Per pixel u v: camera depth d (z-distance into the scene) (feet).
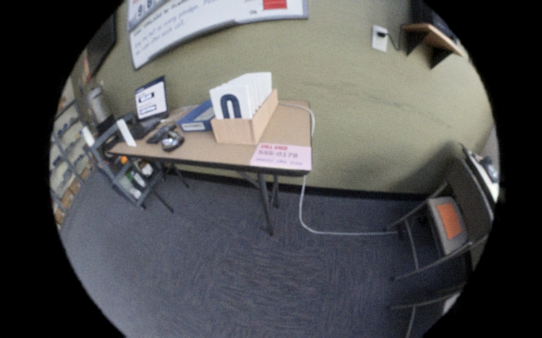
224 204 3.574
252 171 1.029
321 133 2.434
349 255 2.436
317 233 2.908
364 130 2.182
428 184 2.544
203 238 2.872
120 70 1.704
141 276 1.841
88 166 4.824
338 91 1.854
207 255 2.579
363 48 1.277
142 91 1.819
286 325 1.517
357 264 2.254
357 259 2.335
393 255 2.171
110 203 3.349
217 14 1.164
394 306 1.180
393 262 2.050
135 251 2.295
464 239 0.729
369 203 3.304
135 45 1.294
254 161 1.024
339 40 1.305
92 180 4.436
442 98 1.150
